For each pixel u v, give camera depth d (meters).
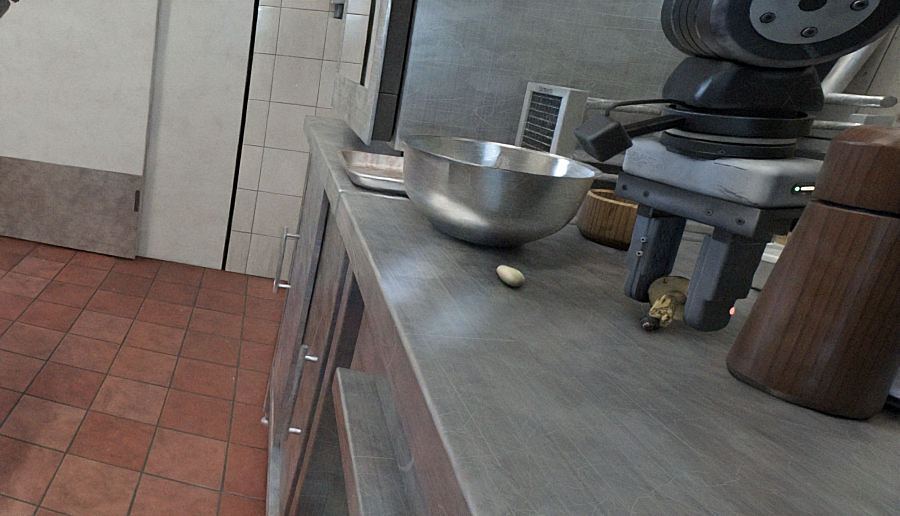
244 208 2.729
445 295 0.451
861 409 0.307
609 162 0.701
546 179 0.504
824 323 0.310
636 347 0.376
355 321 0.732
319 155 1.061
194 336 2.191
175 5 2.634
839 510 0.244
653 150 0.409
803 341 0.316
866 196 0.298
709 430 0.291
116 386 1.852
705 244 0.386
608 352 0.368
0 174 2.994
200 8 2.603
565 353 0.364
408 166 0.613
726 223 0.365
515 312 0.424
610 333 0.395
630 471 0.257
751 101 0.351
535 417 0.296
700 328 0.393
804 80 0.339
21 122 2.902
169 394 1.823
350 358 0.743
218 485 1.439
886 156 0.291
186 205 2.812
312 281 1.195
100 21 2.679
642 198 0.419
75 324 2.232
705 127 0.368
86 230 2.914
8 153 2.959
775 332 0.326
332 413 0.766
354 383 0.508
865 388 0.305
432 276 0.489
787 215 0.349
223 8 2.572
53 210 2.946
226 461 1.531
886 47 0.723
